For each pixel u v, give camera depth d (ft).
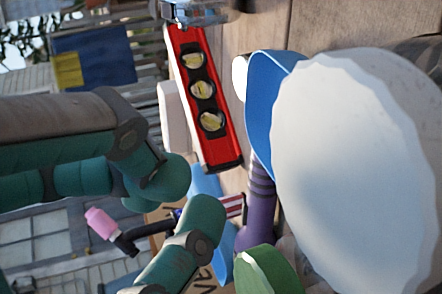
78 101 0.321
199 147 1.553
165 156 0.471
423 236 0.223
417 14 0.585
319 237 0.358
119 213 11.721
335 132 0.296
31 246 10.532
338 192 0.310
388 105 0.236
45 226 11.384
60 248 10.751
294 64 0.817
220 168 1.541
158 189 0.461
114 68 10.201
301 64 0.328
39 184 0.452
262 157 1.042
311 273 0.796
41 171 0.460
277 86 1.033
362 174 0.274
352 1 0.735
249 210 1.292
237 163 1.565
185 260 0.461
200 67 1.641
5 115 0.253
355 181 0.284
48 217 11.688
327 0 0.813
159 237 2.311
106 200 12.202
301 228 0.392
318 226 0.356
